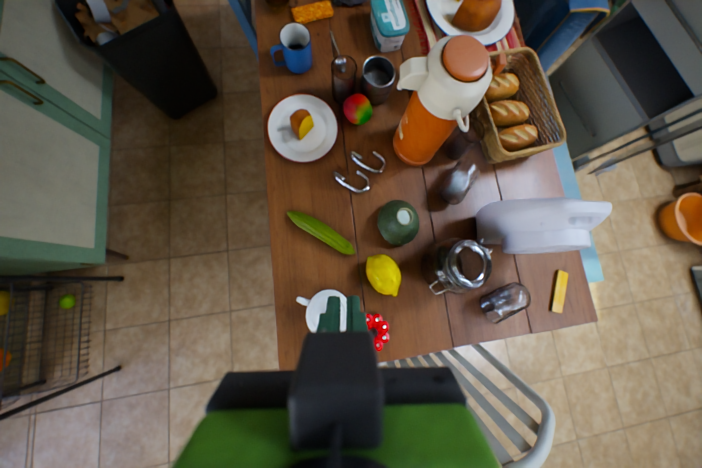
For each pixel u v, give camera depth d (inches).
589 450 52.98
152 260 51.00
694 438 55.65
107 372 44.41
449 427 3.60
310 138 26.41
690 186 63.17
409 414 3.80
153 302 49.66
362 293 24.56
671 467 54.04
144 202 52.91
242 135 57.57
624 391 55.94
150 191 53.33
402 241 24.25
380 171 26.21
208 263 51.97
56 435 44.40
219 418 3.72
